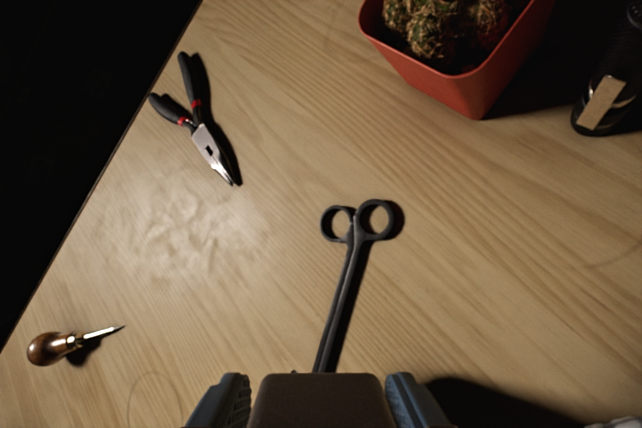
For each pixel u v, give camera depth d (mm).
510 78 152
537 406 141
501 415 146
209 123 256
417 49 129
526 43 134
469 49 131
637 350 128
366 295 182
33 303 352
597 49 145
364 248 185
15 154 1267
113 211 302
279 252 212
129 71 1299
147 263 271
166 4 1359
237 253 228
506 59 126
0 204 1229
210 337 231
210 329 231
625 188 135
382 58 193
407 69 145
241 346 217
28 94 1075
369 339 178
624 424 118
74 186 1433
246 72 244
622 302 132
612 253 135
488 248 156
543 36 148
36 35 1002
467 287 159
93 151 1406
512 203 154
